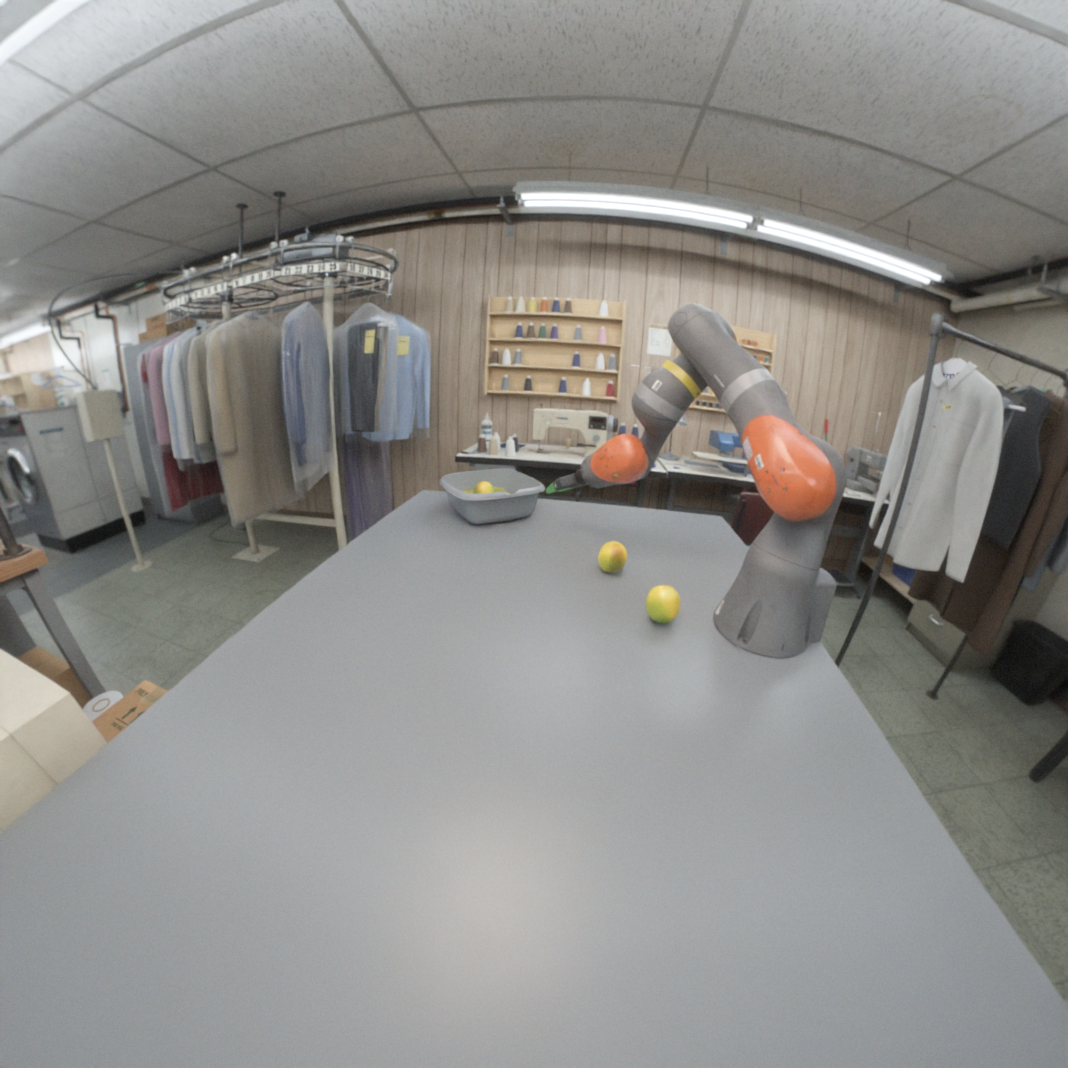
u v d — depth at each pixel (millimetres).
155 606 1704
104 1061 112
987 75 493
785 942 251
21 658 624
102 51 484
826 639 1929
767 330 2236
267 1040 157
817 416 2405
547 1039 190
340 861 322
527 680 661
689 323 749
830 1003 192
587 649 751
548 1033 194
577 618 850
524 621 828
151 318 2175
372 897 292
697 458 2640
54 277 1675
